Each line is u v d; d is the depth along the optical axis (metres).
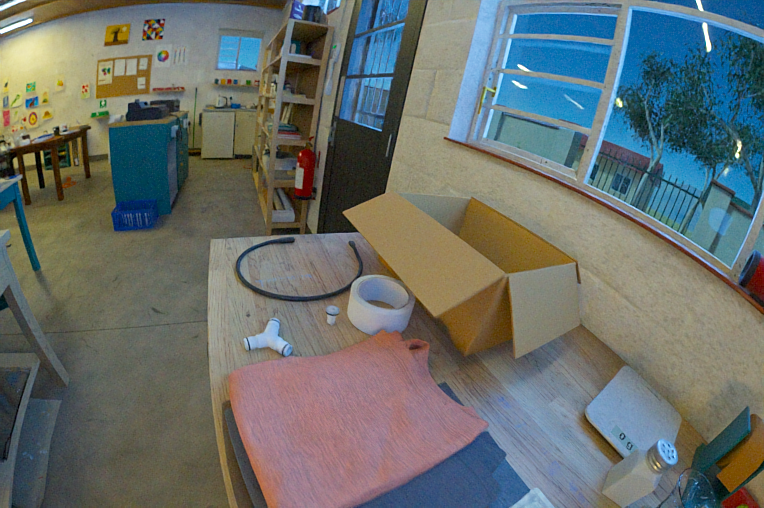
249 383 0.268
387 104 1.233
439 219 0.654
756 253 0.233
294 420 0.248
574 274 0.440
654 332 0.418
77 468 0.558
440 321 0.462
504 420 0.325
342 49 1.657
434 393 0.329
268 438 0.221
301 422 0.249
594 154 0.586
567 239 0.598
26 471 0.383
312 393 0.274
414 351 0.379
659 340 0.406
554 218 0.622
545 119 0.686
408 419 0.279
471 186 0.855
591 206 0.538
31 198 2.093
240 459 0.206
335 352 0.361
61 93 2.652
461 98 0.864
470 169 0.850
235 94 4.490
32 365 0.641
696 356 0.331
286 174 2.399
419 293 0.350
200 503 0.696
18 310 0.565
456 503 0.210
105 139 3.632
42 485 0.395
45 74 2.248
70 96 2.810
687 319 0.357
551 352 0.459
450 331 0.442
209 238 2.241
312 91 2.220
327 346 0.388
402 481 0.222
